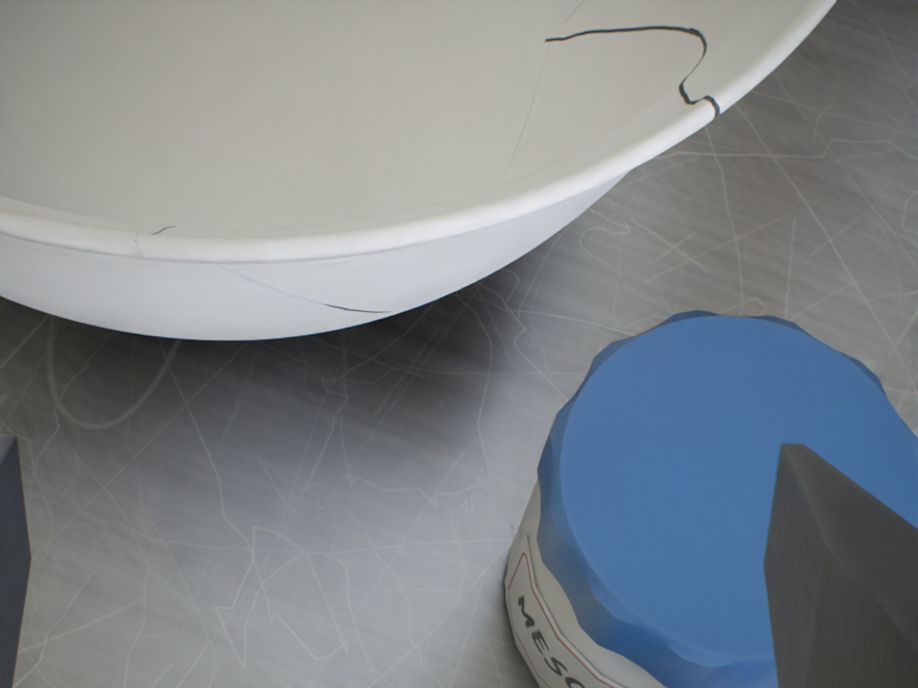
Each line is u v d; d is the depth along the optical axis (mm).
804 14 186
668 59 232
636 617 207
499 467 258
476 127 261
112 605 245
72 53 264
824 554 112
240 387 259
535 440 260
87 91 262
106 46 266
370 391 261
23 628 242
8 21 264
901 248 279
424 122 265
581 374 265
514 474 258
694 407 218
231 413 257
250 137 263
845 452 218
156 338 260
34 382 256
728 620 208
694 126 180
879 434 219
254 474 254
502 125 258
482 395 262
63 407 255
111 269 188
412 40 270
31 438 252
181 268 185
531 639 237
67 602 244
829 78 290
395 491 255
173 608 245
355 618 247
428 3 273
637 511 212
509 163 251
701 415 218
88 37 266
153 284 192
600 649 224
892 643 102
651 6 245
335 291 198
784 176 282
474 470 258
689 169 281
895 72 292
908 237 280
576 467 214
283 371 260
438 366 263
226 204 257
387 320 265
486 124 260
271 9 272
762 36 189
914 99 290
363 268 192
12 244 186
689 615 208
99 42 266
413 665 246
